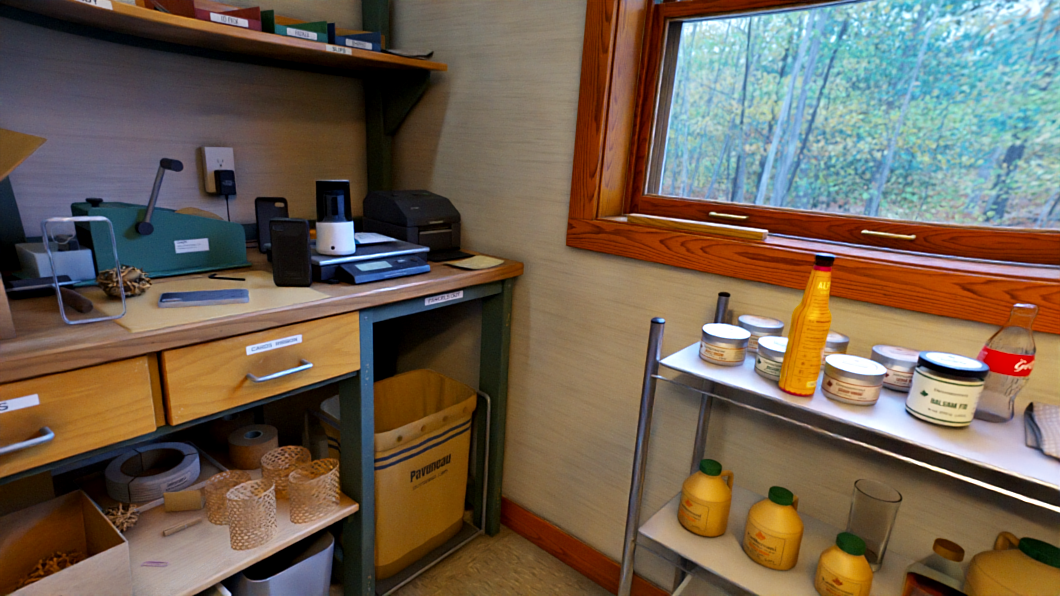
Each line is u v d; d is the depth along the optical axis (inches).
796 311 37.38
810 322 36.61
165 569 48.53
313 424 83.15
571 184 60.22
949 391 34.34
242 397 45.05
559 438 68.97
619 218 60.10
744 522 48.69
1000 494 43.04
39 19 53.22
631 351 60.09
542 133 62.33
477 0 64.79
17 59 53.31
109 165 58.74
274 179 70.83
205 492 54.03
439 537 70.81
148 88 59.65
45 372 35.40
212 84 63.66
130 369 38.94
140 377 39.49
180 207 64.07
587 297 62.43
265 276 53.85
